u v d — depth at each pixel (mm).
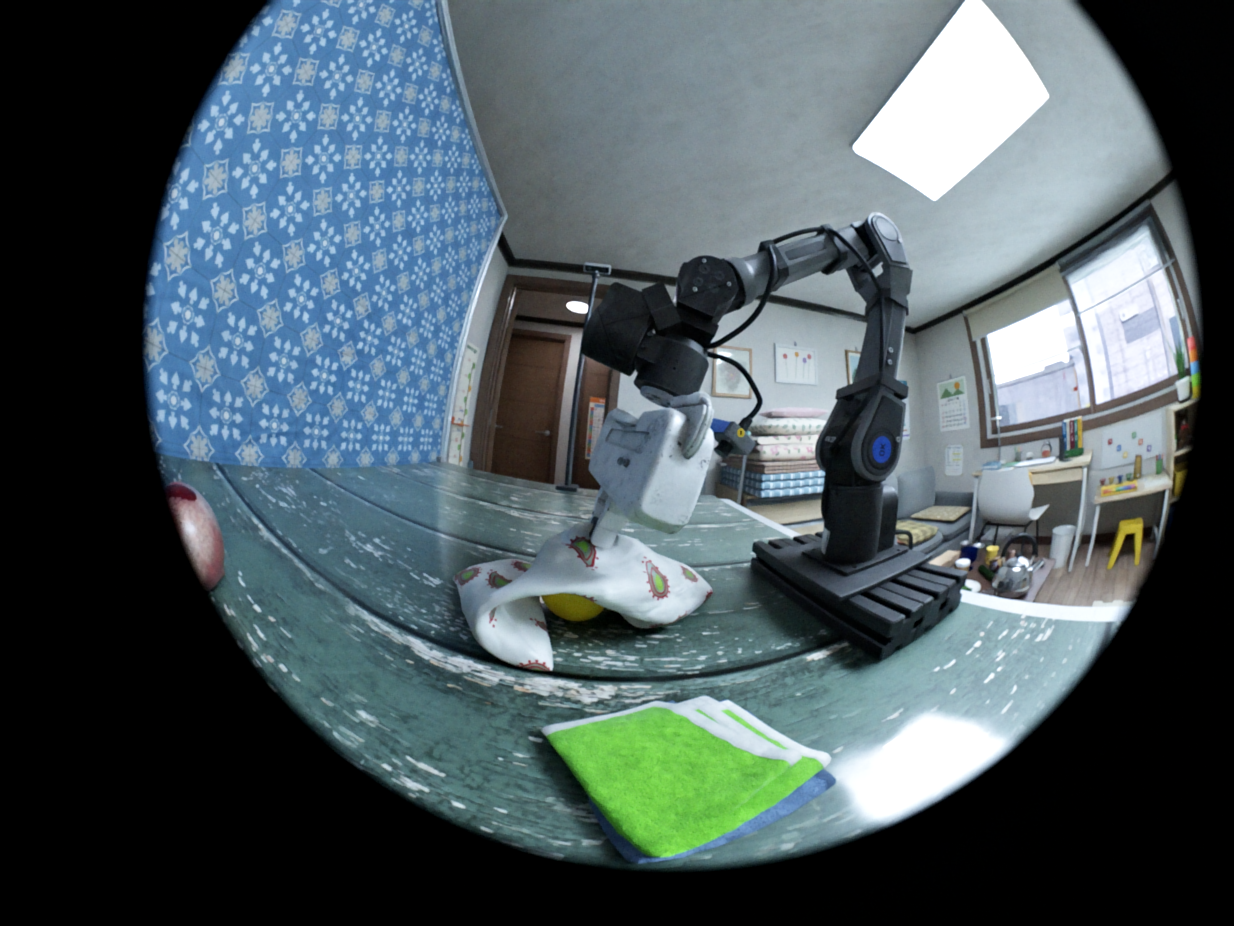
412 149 417
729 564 341
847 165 1066
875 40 491
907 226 1329
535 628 136
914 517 1605
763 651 146
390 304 486
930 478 1835
